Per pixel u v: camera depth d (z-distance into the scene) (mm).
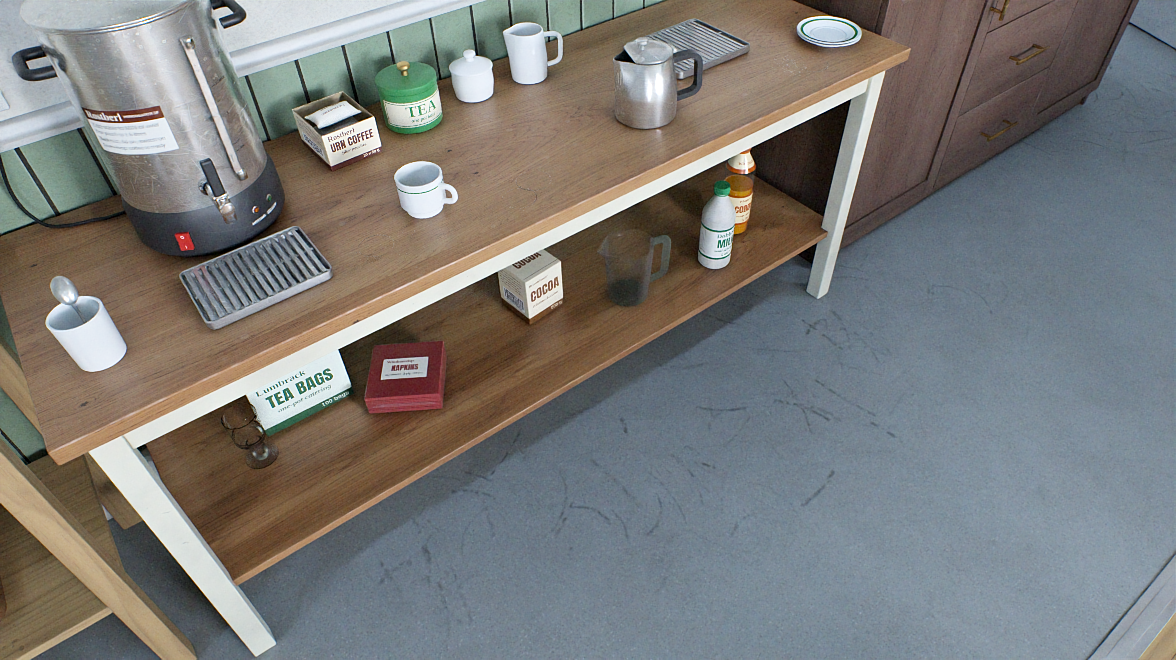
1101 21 2628
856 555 1674
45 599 1351
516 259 1384
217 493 1547
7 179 1268
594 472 1845
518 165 1433
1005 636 1540
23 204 1326
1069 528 1706
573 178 1398
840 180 1981
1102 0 2534
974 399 1974
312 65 1503
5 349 1376
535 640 1559
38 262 1265
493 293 1954
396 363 1714
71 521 1201
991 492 1777
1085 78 2834
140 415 1039
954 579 1629
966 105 2322
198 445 1634
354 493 1539
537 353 1801
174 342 1124
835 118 2044
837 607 1592
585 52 1759
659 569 1663
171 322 1154
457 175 1415
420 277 1214
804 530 1720
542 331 1852
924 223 2498
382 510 1785
